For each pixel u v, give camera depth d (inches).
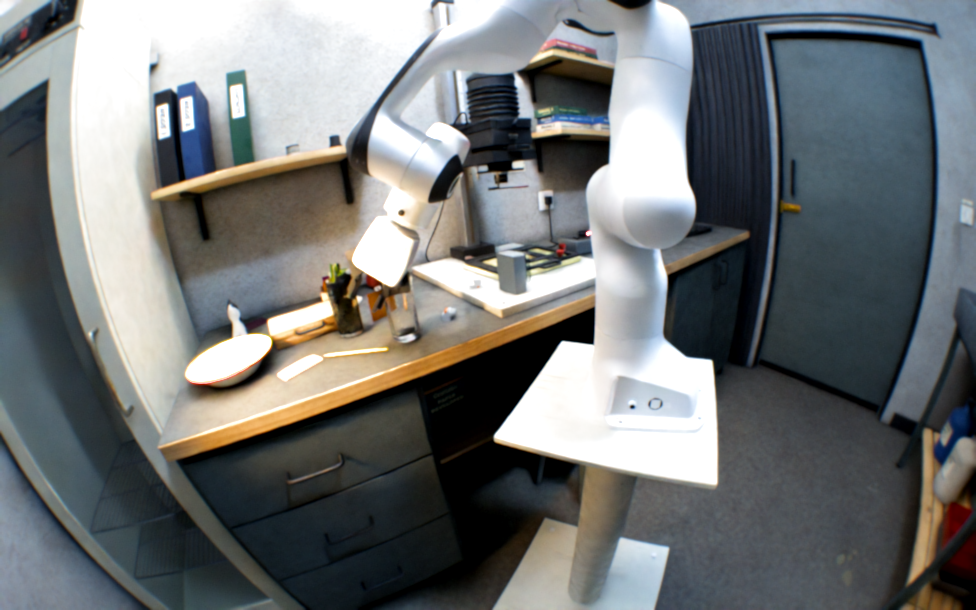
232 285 38.44
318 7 33.04
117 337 16.87
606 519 25.18
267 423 21.18
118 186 19.08
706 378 22.86
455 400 50.43
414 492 30.60
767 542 32.60
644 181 13.60
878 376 43.56
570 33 54.33
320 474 23.41
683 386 18.56
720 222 69.22
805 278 57.91
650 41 13.11
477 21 14.57
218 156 33.25
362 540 28.84
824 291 54.20
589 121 52.56
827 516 31.06
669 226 13.72
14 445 9.54
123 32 14.62
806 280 57.78
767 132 52.20
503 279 35.48
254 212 37.80
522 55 15.72
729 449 51.84
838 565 22.81
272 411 21.23
